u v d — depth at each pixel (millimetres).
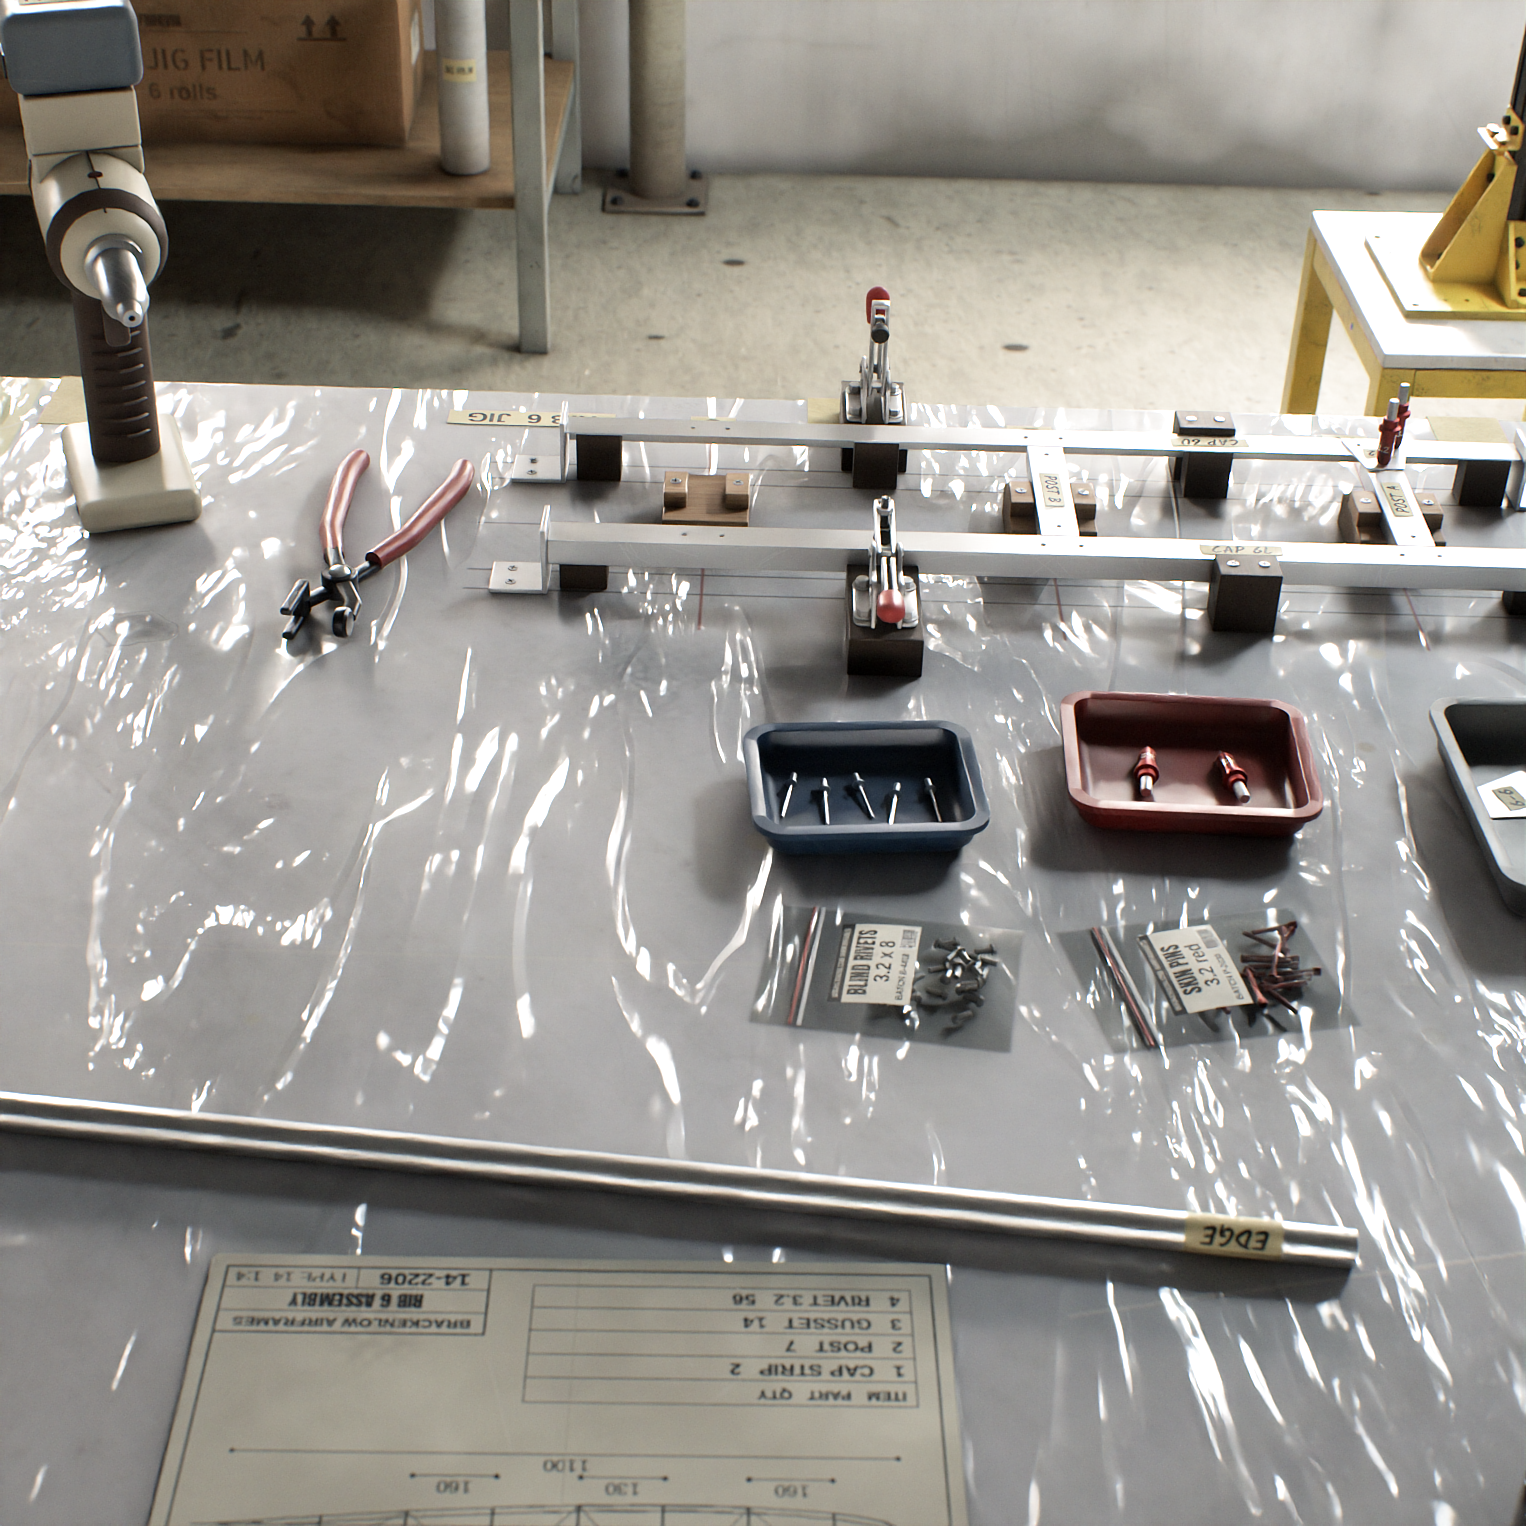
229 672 1369
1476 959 1187
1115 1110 1092
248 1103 1081
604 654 1394
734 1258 1012
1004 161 4035
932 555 1435
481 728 1329
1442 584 1442
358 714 1337
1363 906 1219
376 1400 944
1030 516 1494
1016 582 1473
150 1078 1093
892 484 1564
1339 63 3936
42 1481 911
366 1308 982
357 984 1150
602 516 1527
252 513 1518
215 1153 1055
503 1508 904
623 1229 1024
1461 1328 991
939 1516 906
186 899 1199
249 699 1347
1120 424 1650
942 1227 1030
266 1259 1003
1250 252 3828
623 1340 972
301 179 3393
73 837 1239
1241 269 3772
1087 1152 1069
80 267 1365
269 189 3360
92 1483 910
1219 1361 973
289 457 1580
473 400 1654
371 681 1365
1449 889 1233
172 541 1487
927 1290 998
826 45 3930
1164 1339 982
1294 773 1291
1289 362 2805
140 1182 1039
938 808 1272
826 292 3661
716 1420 940
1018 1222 1019
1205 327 3593
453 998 1143
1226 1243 1012
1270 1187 1055
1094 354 3507
